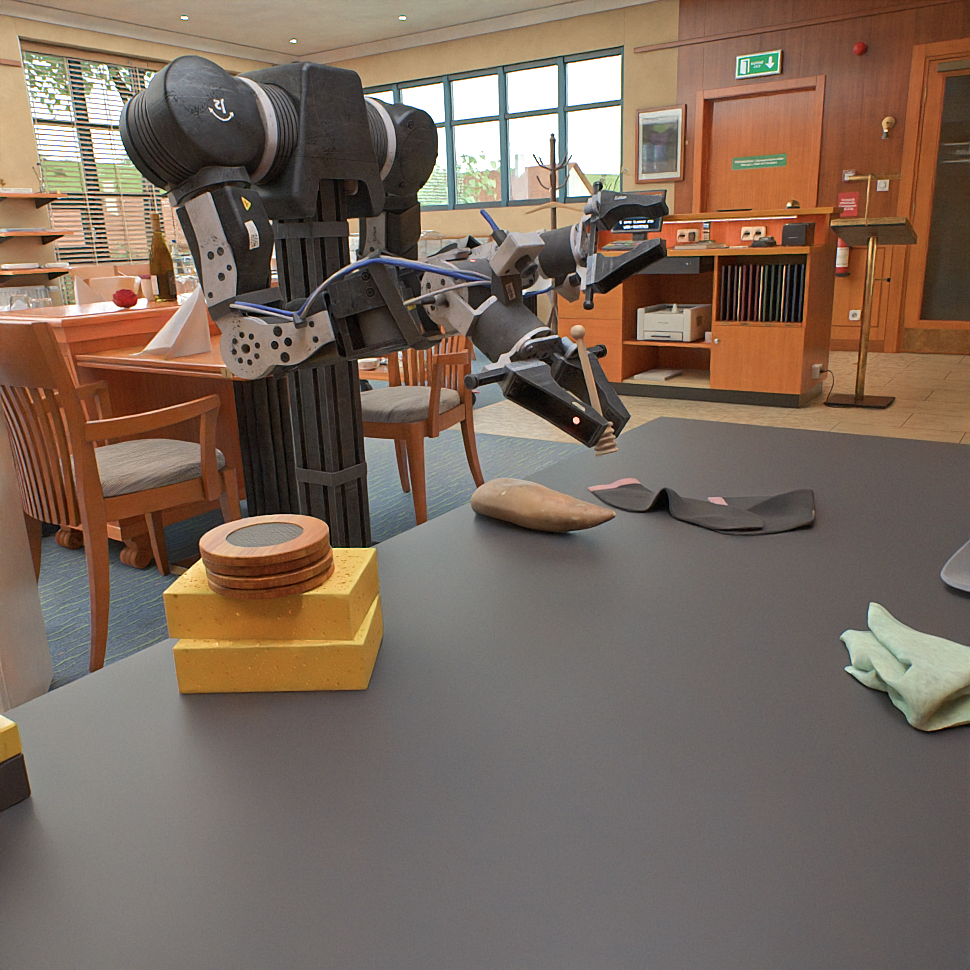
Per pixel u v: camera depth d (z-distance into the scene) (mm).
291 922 454
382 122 1012
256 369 841
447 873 484
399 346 801
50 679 2202
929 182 6673
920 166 6680
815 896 458
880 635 707
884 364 6561
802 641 735
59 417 2159
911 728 605
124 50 8034
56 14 7440
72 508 2238
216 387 3138
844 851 490
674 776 562
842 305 7226
